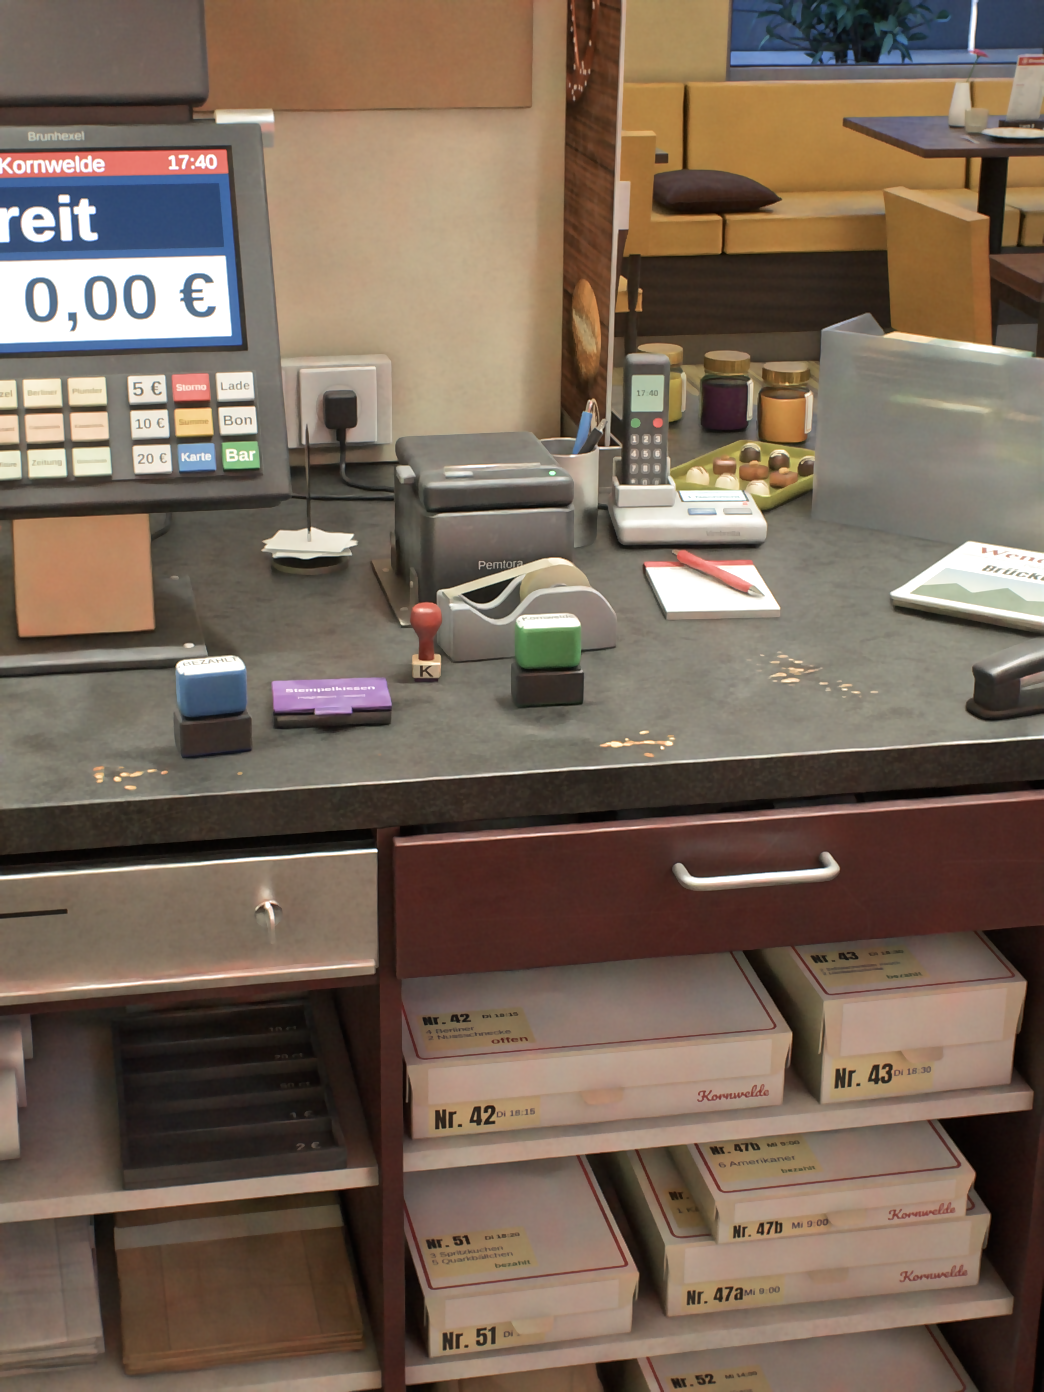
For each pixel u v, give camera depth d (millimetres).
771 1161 2090
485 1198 2143
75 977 1795
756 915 1883
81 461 1978
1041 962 2011
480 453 2202
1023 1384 2132
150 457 1989
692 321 7215
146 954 1800
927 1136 2132
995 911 1927
